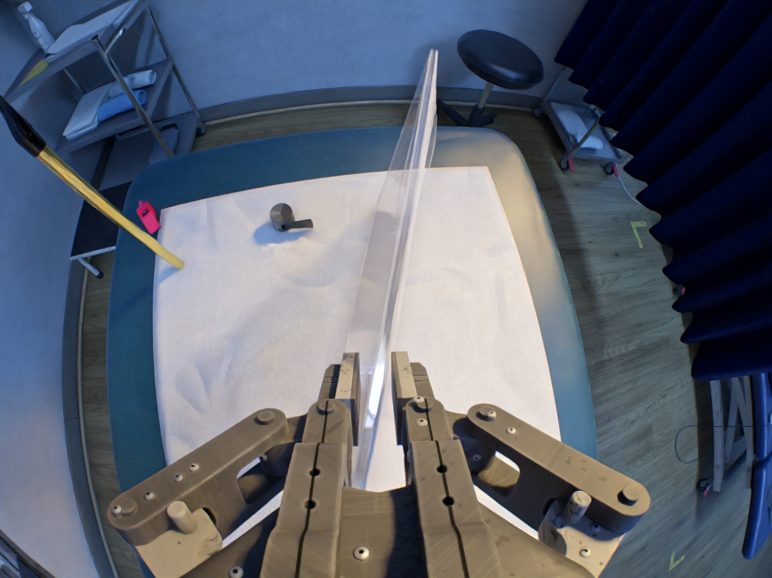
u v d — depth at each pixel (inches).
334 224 15.41
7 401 19.62
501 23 38.22
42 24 14.40
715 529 33.34
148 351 12.84
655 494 37.07
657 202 30.82
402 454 12.56
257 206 15.40
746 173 15.92
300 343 13.59
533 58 32.43
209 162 16.15
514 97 55.35
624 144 34.26
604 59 32.79
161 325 13.19
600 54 32.23
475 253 15.59
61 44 17.14
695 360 26.57
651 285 49.23
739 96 14.90
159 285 13.74
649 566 32.03
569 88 52.05
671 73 20.97
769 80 10.49
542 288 15.52
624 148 35.08
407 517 2.13
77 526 23.85
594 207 52.77
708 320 24.97
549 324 14.98
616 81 32.22
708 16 13.35
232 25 33.17
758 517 18.50
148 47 31.04
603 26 27.71
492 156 17.81
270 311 13.87
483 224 16.15
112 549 27.51
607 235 51.18
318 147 16.90
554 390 14.01
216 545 2.04
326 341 13.72
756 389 27.14
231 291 13.98
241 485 3.08
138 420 11.80
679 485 37.49
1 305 21.21
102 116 28.15
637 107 31.07
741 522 32.95
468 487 2.16
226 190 15.65
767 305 16.01
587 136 44.26
